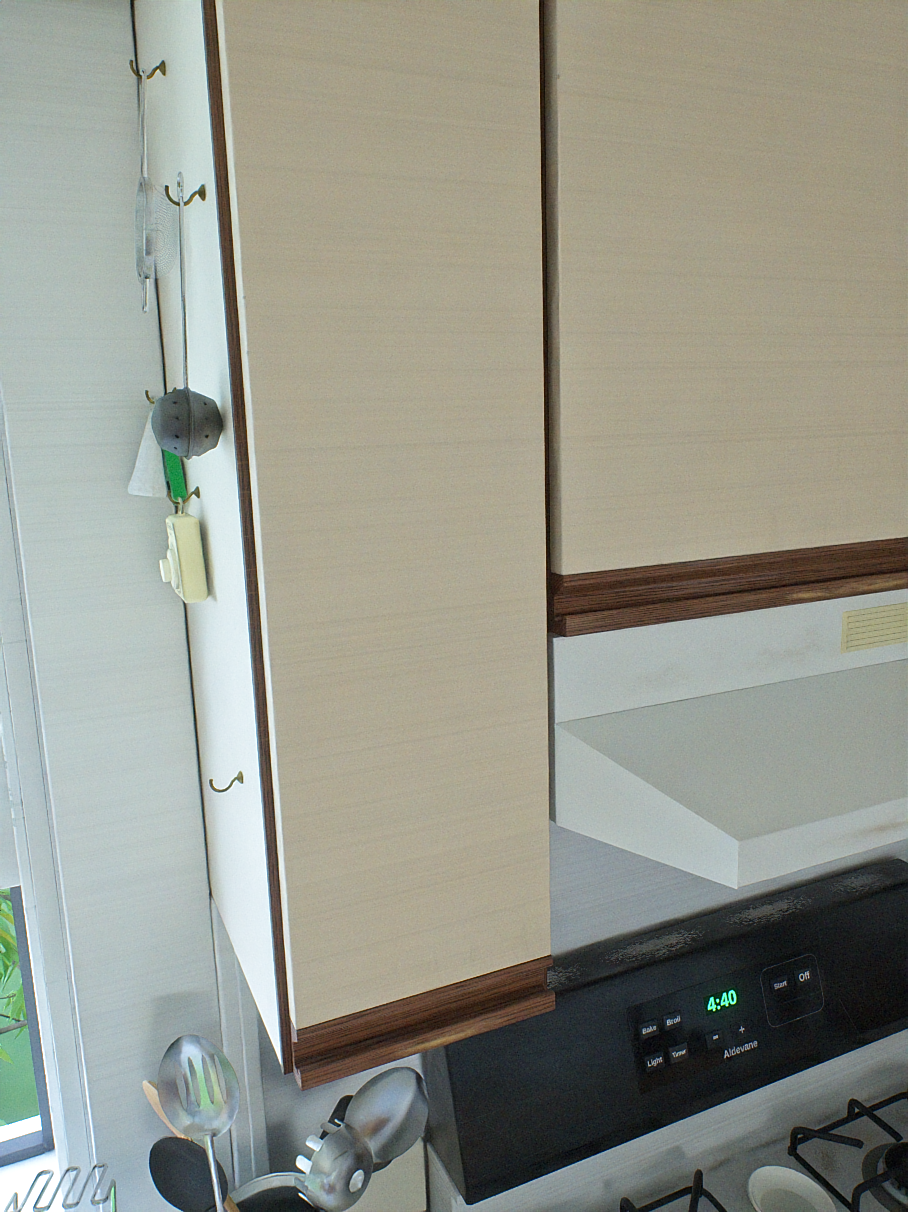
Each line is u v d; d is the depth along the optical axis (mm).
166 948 936
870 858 1375
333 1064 672
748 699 774
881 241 764
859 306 766
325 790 640
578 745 701
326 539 611
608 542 702
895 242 771
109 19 784
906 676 835
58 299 802
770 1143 1222
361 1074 1075
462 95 601
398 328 608
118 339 826
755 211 709
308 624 616
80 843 884
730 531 749
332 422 600
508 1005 731
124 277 820
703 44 667
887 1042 1320
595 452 685
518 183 626
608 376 679
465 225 616
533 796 712
